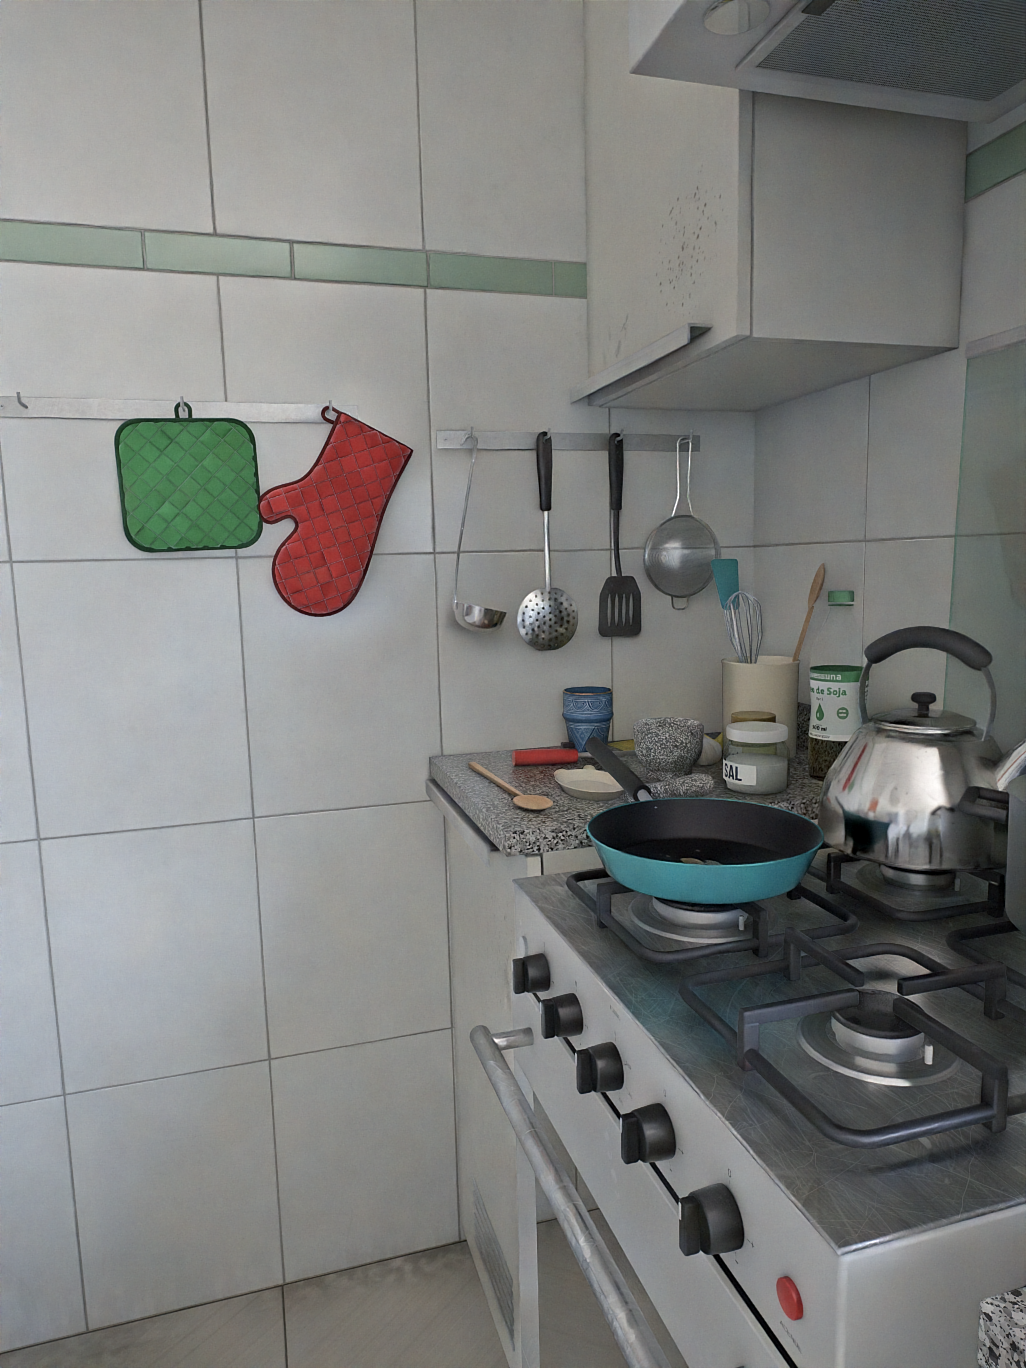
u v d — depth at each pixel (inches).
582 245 56.38
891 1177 19.24
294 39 50.27
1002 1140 20.36
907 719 34.86
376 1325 55.72
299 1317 56.46
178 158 49.33
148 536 50.07
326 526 52.47
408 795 57.49
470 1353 53.59
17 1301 54.34
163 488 49.99
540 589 56.73
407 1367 52.75
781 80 36.95
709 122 41.43
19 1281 54.23
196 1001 55.24
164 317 50.09
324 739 55.51
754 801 44.96
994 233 41.38
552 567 58.40
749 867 29.36
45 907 52.14
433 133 53.00
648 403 56.82
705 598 61.84
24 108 46.99
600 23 52.21
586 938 31.90
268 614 53.64
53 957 52.53
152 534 50.12
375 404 53.95
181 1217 56.60
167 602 51.95
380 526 54.92
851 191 41.03
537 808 43.33
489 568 57.20
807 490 56.11
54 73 47.19
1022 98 38.92
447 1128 61.15
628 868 31.05
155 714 52.51
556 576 58.55
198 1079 55.85
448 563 56.40
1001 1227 18.41
